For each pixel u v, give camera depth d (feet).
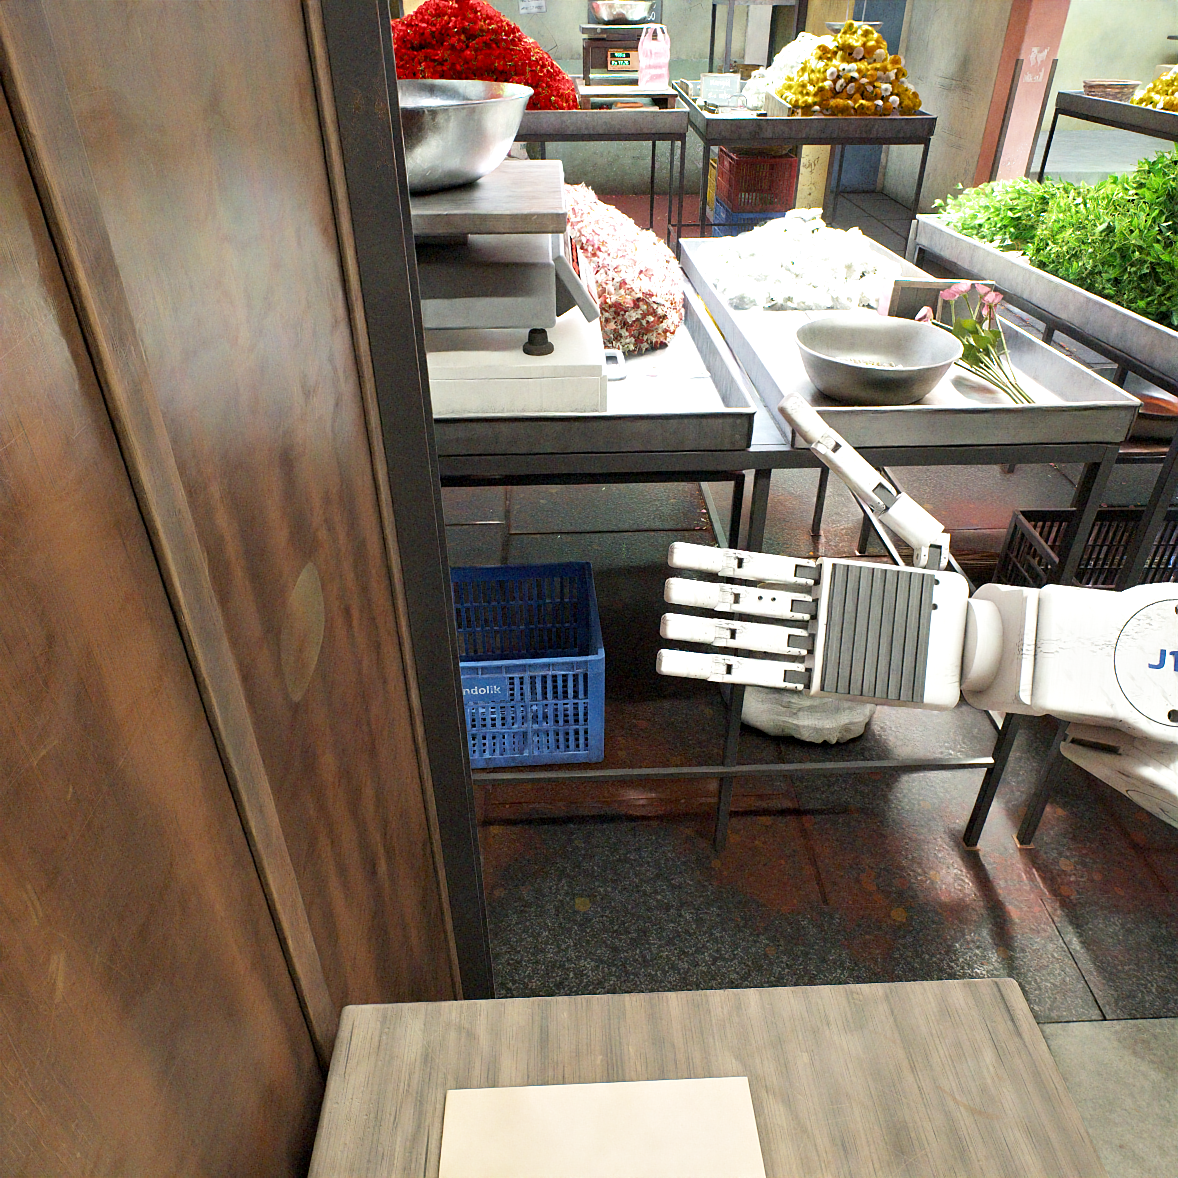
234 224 1.484
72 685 0.959
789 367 4.607
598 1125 1.586
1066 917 5.180
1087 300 4.753
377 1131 1.586
